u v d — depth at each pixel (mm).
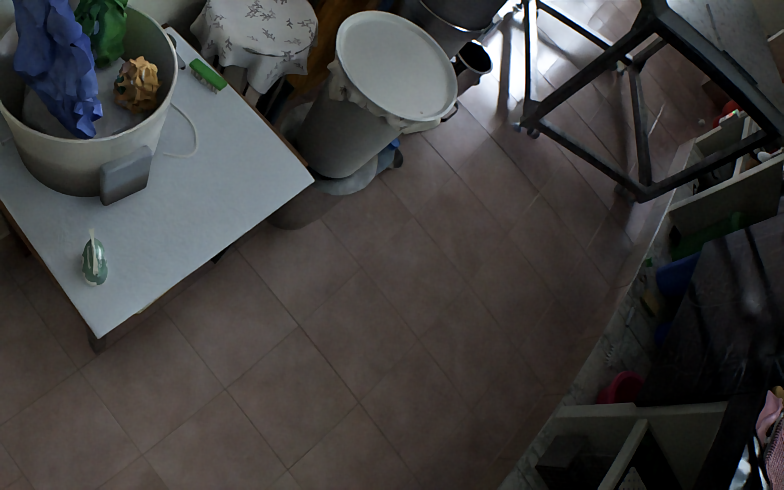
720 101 1641
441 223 1490
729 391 636
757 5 1350
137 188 803
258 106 1095
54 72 579
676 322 944
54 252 816
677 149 1582
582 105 1650
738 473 502
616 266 1421
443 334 1376
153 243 817
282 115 1622
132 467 1295
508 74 1692
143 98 693
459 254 1455
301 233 1489
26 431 1331
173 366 1377
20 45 579
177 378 1367
